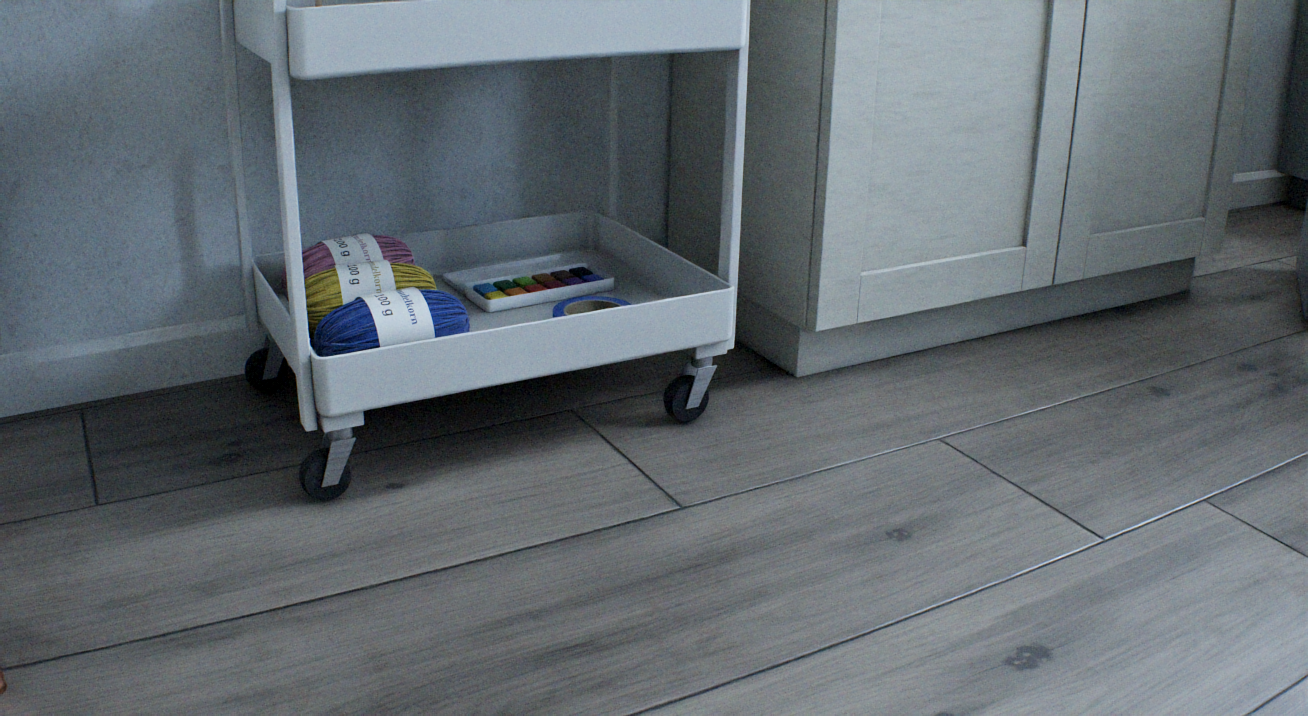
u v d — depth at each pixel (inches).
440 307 43.89
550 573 39.17
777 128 52.20
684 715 32.47
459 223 57.50
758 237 55.10
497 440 48.31
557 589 38.29
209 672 33.30
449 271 55.85
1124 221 61.27
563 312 48.88
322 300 45.50
